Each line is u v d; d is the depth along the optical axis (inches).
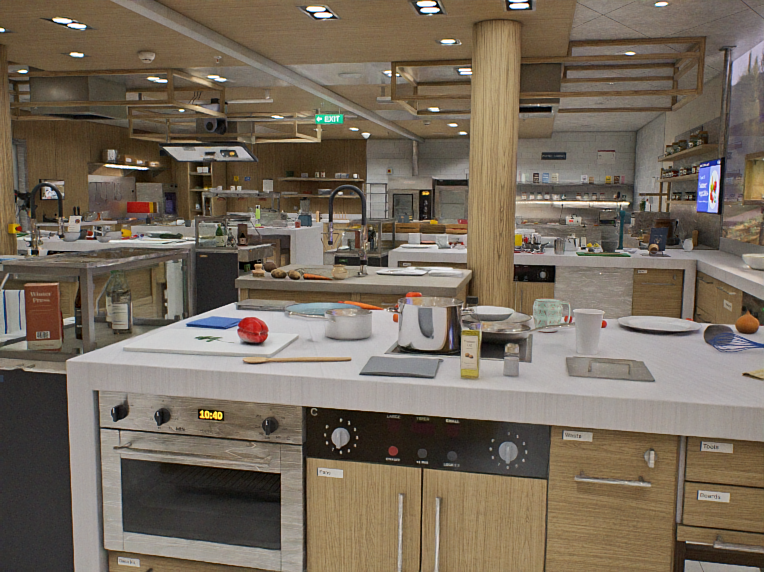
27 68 275.16
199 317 104.53
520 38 177.25
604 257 221.04
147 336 90.22
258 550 75.06
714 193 221.40
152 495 83.86
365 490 72.53
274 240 381.19
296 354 80.87
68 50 217.49
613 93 215.83
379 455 71.77
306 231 394.10
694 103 313.00
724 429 63.22
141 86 288.46
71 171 456.56
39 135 426.48
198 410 74.69
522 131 465.92
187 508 80.02
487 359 79.03
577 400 65.71
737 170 236.29
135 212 513.35
